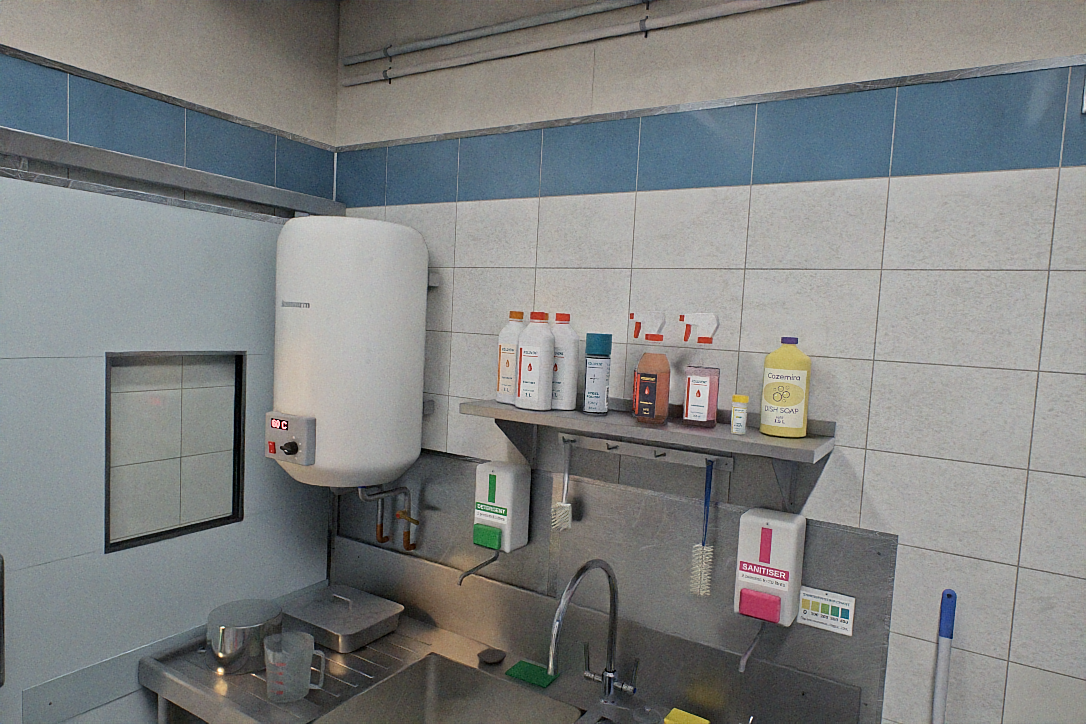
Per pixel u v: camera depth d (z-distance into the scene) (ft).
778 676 5.477
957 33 4.774
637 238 6.046
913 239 4.940
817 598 5.343
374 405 6.263
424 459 7.415
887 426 5.070
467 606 7.093
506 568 6.902
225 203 6.857
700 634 5.872
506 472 6.407
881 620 5.135
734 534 5.689
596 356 5.689
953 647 4.900
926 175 4.884
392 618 7.084
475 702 6.485
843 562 5.259
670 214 5.881
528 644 6.715
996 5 4.653
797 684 5.403
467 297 7.040
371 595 7.463
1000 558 4.735
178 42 6.355
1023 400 4.636
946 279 4.843
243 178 6.997
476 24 6.878
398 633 7.114
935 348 4.893
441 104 7.144
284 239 6.250
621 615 6.255
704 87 5.710
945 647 4.803
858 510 5.193
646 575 6.112
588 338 5.722
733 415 5.099
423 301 6.694
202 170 6.627
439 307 7.236
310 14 7.537
